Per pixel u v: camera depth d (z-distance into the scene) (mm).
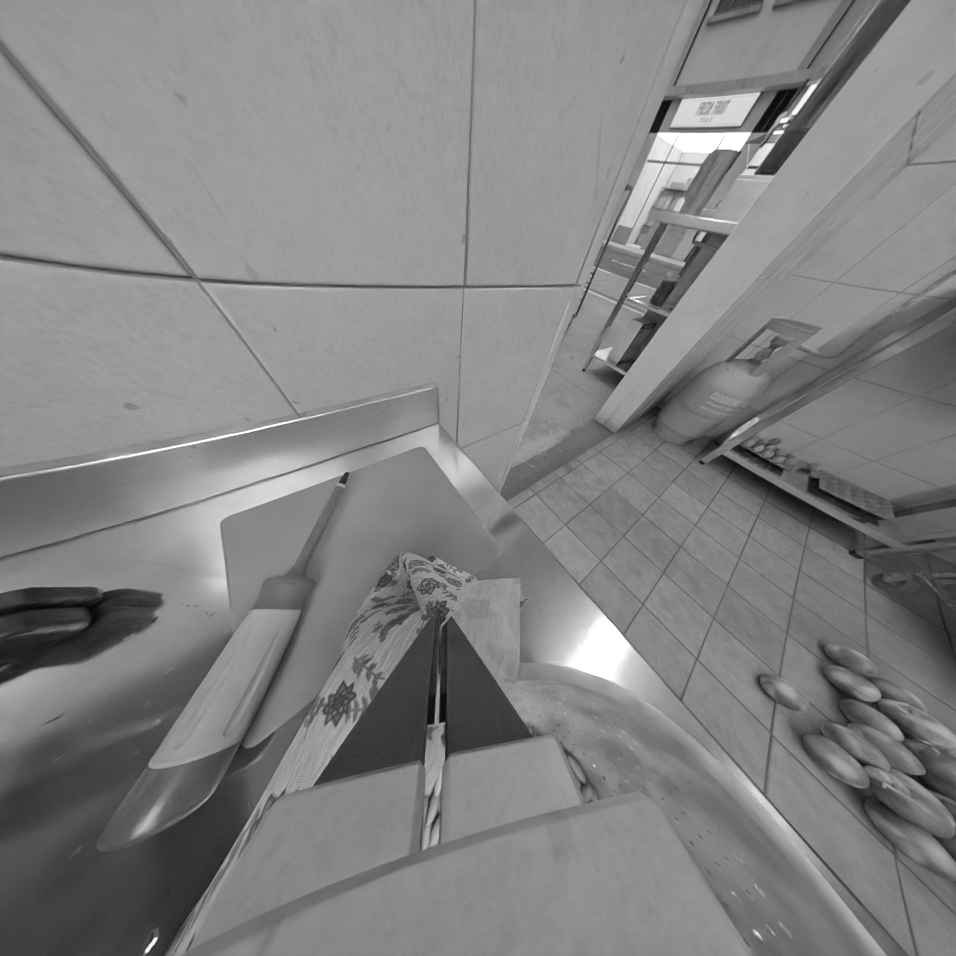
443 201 167
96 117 99
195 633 149
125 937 102
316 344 180
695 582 878
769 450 1197
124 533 177
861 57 926
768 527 1122
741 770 154
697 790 94
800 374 1190
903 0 878
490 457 539
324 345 183
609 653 179
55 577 158
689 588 858
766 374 1090
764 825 80
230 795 118
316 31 110
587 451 1260
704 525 1064
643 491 1138
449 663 66
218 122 109
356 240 154
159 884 107
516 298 262
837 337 1085
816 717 687
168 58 99
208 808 116
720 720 639
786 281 1118
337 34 112
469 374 302
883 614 931
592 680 92
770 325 1005
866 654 824
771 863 83
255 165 119
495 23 136
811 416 1220
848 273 1018
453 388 304
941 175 876
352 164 134
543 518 942
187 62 101
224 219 123
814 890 76
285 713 134
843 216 895
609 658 177
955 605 1013
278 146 119
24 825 112
